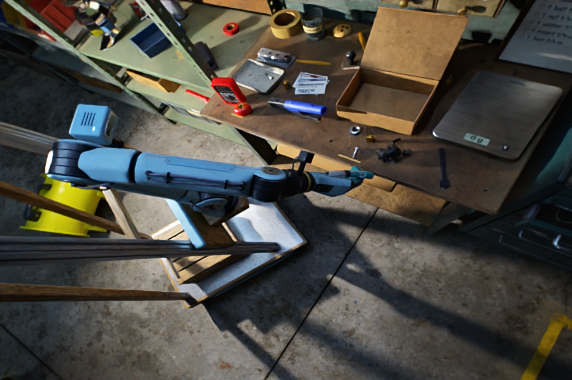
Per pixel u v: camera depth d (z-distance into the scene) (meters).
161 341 1.779
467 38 0.982
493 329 1.421
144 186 0.760
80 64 1.981
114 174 0.594
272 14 1.218
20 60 2.653
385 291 1.581
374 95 0.992
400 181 0.889
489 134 0.842
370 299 1.586
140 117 2.386
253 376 1.602
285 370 1.575
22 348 1.983
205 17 1.369
